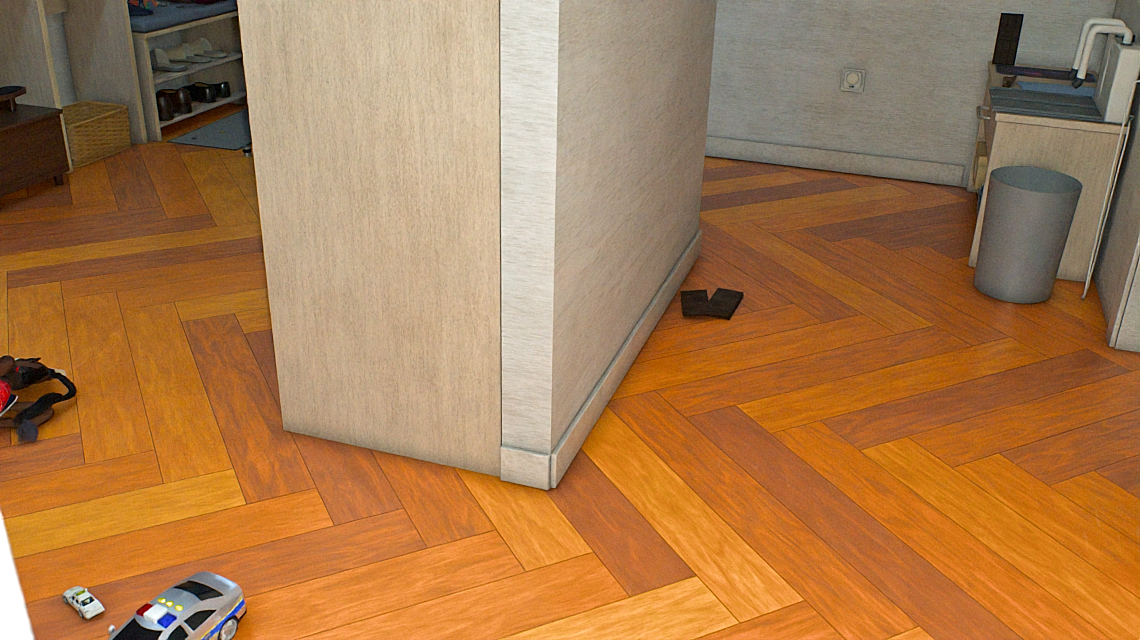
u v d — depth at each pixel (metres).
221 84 4.491
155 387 2.358
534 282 1.868
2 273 2.908
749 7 3.845
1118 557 1.894
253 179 3.710
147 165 3.825
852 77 3.794
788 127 3.979
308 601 1.732
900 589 1.800
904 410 2.358
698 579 1.811
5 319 2.648
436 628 1.683
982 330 2.749
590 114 1.905
